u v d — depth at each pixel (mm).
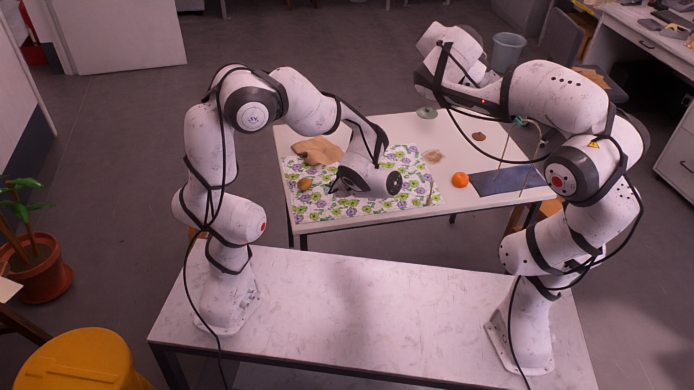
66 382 1525
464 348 1318
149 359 2017
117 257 2429
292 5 5118
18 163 2664
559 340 1346
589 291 2356
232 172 1116
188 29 4568
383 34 4617
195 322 1344
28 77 2898
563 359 1302
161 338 1313
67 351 1606
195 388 1716
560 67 895
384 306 1414
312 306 1407
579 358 1306
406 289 1464
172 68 3968
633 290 2369
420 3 5278
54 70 3807
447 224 2680
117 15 3609
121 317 2166
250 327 1348
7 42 2715
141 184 2857
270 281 1471
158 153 3091
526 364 1259
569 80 863
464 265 2458
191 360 2019
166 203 2740
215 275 1313
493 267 2454
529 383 1247
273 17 4853
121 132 3255
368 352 1300
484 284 1487
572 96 849
